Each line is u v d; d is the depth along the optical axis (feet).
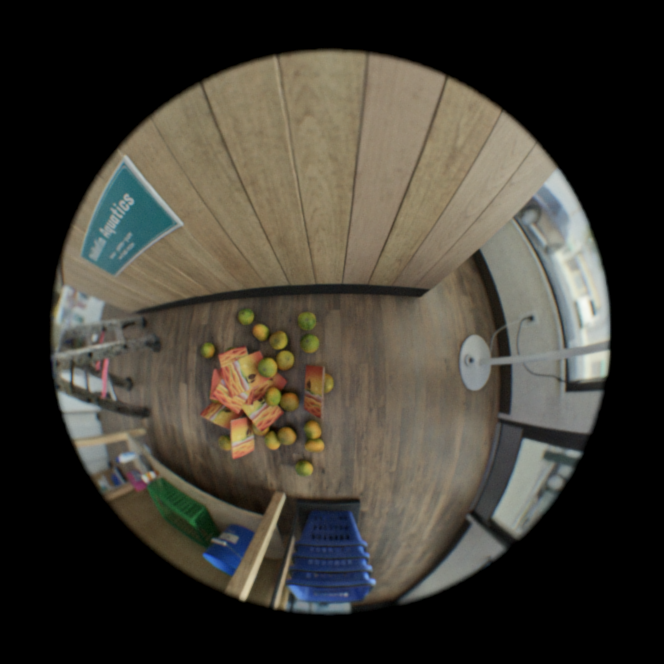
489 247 1.919
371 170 0.533
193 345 2.097
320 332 2.130
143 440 1.464
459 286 2.314
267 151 0.388
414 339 2.094
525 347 1.303
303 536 0.803
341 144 0.390
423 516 1.250
